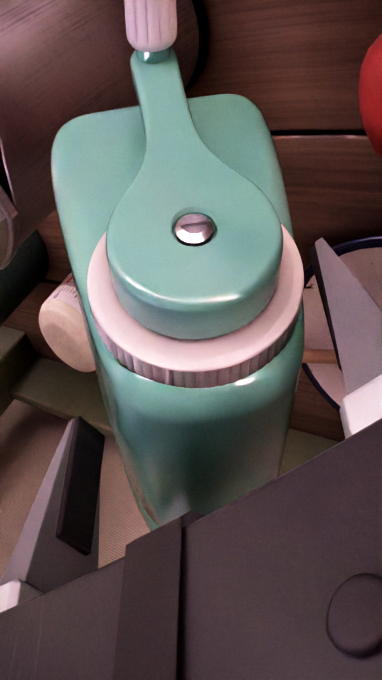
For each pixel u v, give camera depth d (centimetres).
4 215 18.4
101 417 50.5
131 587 5.9
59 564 11.6
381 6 21.1
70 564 11.8
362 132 25.9
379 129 17.4
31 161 18.6
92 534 12.6
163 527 6.2
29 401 55.9
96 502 13.2
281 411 10.3
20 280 44.4
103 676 5.5
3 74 17.5
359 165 26.7
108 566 6.5
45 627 6.7
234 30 25.6
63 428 60.2
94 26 20.4
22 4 19.2
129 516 49.6
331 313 9.3
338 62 23.9
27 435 60.8
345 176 27.5
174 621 5.2
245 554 5.3
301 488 5.2
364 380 7.7
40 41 18.7
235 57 26.6
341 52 23.5
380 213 27.7
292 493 5.3
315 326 33.7
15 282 43.9
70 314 39.4
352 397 7.2
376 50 16.9
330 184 28.3
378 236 26.9
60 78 19.1
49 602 6.9
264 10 24.2
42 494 12.6
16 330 59.2
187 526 6.1
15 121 17.6
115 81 21.4
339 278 9.8
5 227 18.7
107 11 21.0
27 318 56.2
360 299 8.9
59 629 6.5
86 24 20.2
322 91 25.3
